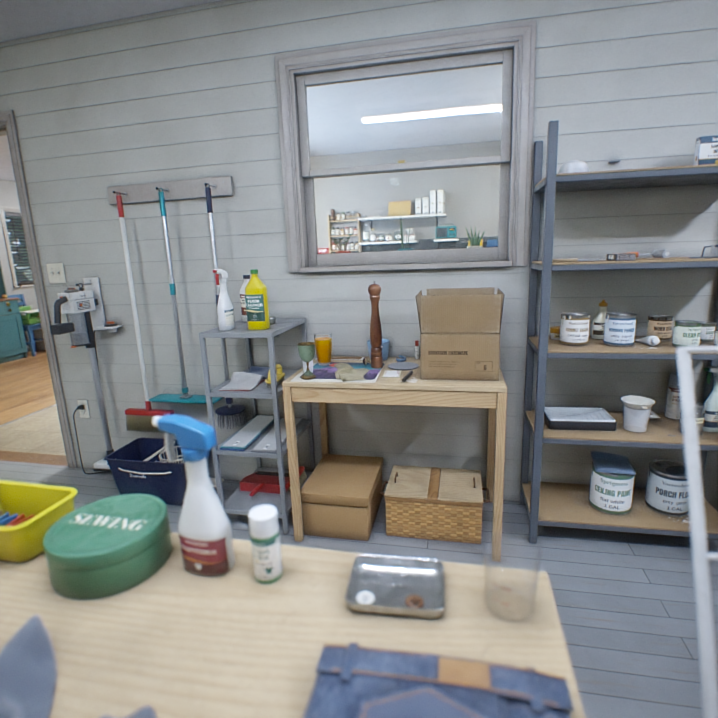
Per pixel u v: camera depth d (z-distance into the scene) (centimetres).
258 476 246.0
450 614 58.4
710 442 174.1
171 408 263.6
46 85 235.9
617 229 194.9
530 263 203.1
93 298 250.9
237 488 255.1
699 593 46.5
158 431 258.5
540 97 190.1
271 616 59.2
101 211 245.2
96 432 279.0
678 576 173.5
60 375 275.3
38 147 244.9
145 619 59.3
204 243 236.7
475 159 203.1
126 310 255.6
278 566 65.5
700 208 186.5
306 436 248.8
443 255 219.0
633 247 195.2
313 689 46.9
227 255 235.3
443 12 190.8
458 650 53.0
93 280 254.1
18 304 671.1
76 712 47.0
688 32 174.6
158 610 60.8
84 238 251.0
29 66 235.6
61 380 276.0
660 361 202.7
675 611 156.9
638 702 125.8
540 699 44.0
